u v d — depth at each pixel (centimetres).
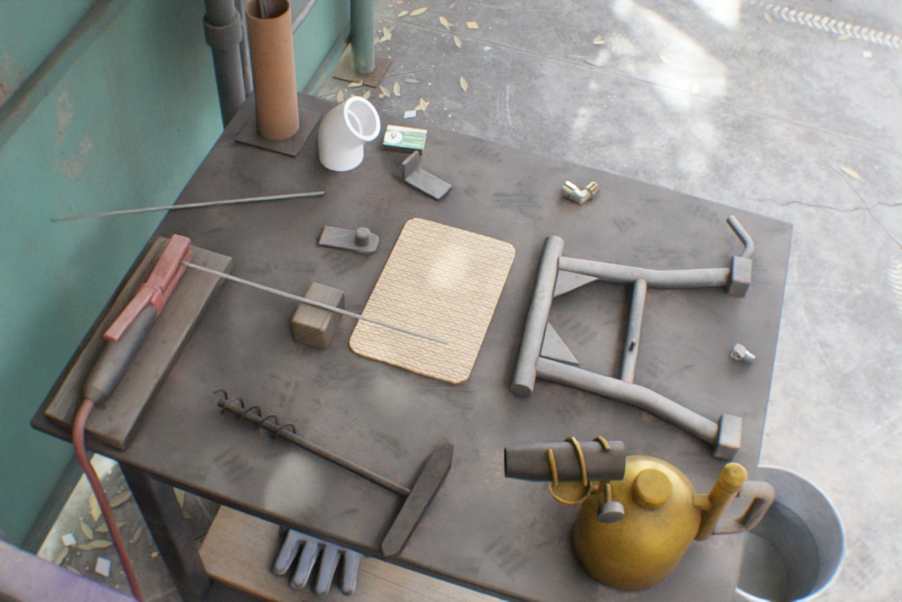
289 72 124.0
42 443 159.4
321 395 107.8
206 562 153.1
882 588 172.2
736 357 112.8
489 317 114.7
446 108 247.7
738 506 101.2
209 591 152.1
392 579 153.0
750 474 103.6
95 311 166.1
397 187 127.5
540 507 100.5
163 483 122.8
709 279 117.7
